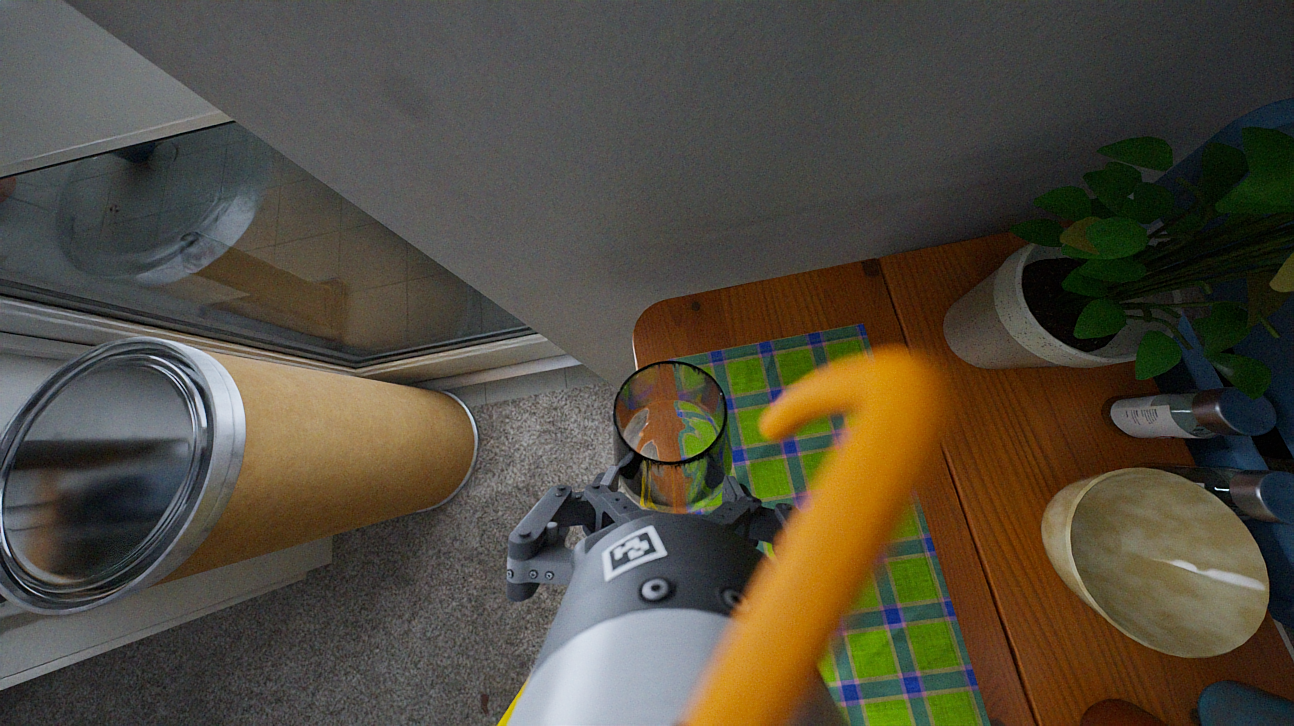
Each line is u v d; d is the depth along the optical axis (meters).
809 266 0.420
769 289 0.388
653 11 0.146
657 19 0.149
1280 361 0.250
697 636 0.061
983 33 0.179
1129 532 0.299
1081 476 0.321
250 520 0.564
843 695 0.304
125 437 0.524
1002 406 0.340
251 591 0.906
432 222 0.244
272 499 0.584
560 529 0.177
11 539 0.508
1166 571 0.282
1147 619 0.268
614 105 0.183
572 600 0.085
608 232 0.288
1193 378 0.319
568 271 0.338
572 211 0.257
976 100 0.220
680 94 0.183
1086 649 0.294
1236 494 0.254
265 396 0.596
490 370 1.190
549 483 1.096
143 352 0.570
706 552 0.089
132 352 0.571
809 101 0.200
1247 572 0.253
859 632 0.312
